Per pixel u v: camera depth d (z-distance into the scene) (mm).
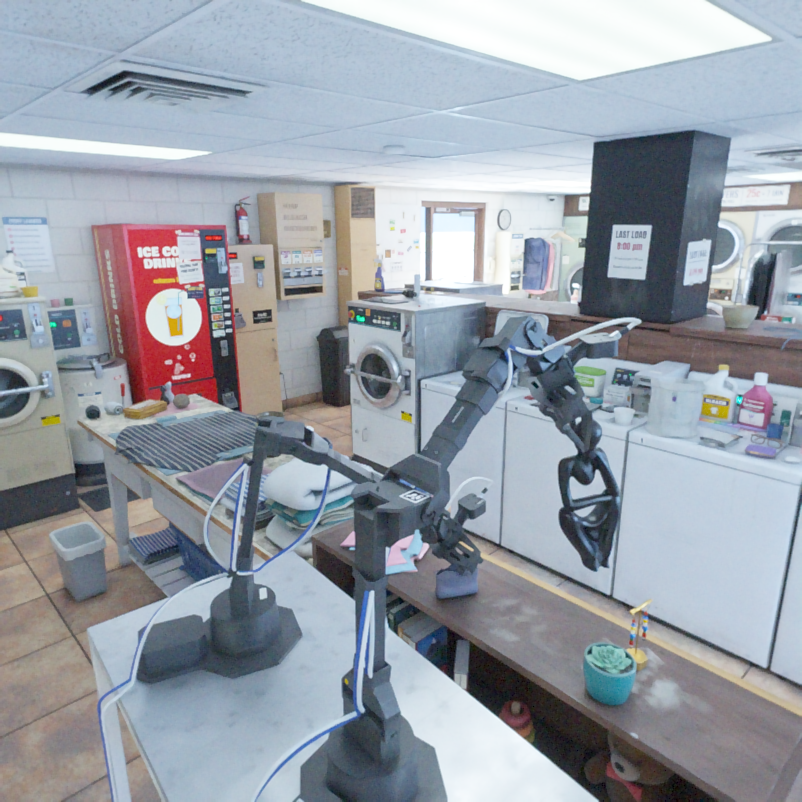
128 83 2092
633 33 1478
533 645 1144
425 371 3768
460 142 3316
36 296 3709
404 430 3905
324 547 1520
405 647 1154
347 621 1231
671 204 3114
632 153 3209
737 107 2434
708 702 1010
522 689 1409
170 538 3195
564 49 1600
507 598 1288
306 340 6330
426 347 3730
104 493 4317
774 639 2537
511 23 1391
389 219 6753
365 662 776
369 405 4125
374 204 6275
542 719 1381
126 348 4679
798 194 6885
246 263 5278
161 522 3896
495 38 1499
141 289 4414
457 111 2428
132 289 4368
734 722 971
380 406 3964
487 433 3412
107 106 2303
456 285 5114
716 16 1372
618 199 3310
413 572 1386
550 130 2905
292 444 1038
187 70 1784
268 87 1970
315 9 1282
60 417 3899
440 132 2945
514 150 3670
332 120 2611
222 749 936
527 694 1400
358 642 732
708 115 2606
